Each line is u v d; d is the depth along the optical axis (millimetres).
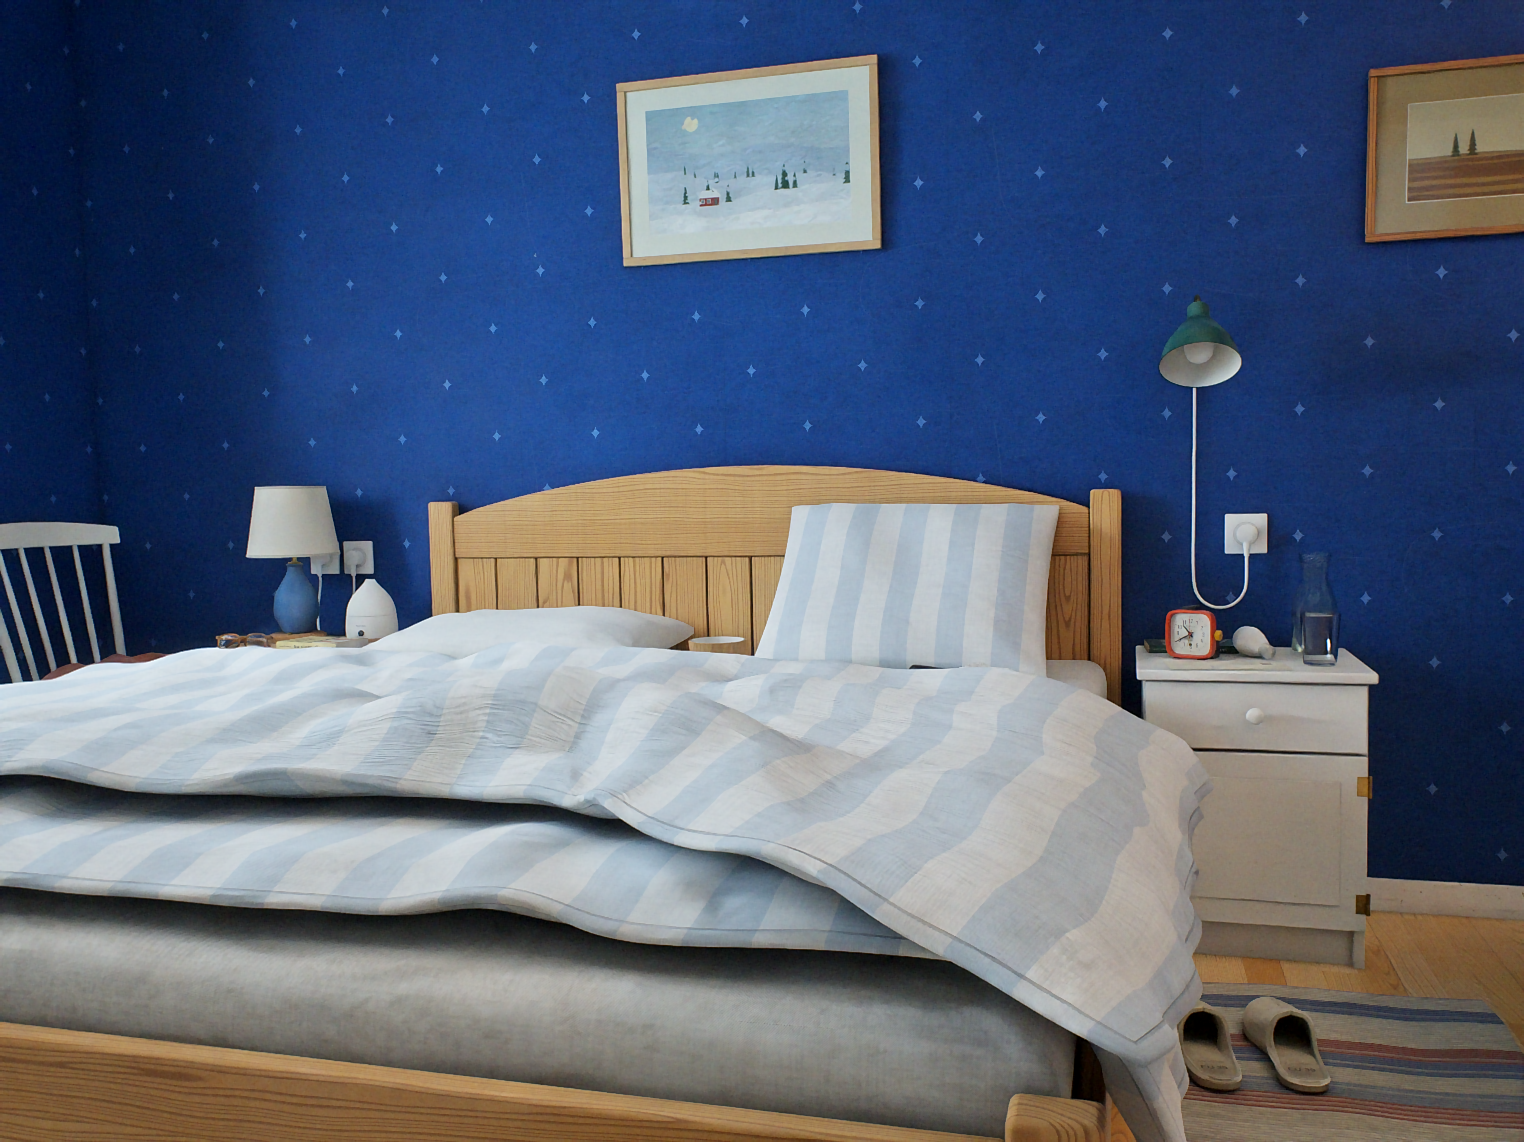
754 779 1111
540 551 3142
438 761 1330
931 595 2608
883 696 1550
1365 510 2684
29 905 1219
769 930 991
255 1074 1017
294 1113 1010
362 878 1119
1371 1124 1818
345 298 3300
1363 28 2618
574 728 1325
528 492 3201
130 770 1341
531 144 3130
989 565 2634
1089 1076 1145
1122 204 2770
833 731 1419
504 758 1308
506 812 1317
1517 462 2601
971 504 2815
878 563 2704
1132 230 2768
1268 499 2734
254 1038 1063
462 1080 985
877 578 2679
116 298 3491
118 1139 1060
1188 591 2792
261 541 3122
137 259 3463
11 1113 1089
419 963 1054
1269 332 2709
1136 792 1266
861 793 1104
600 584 3113
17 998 1129
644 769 1186
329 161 3283
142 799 1393
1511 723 2639
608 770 1210
